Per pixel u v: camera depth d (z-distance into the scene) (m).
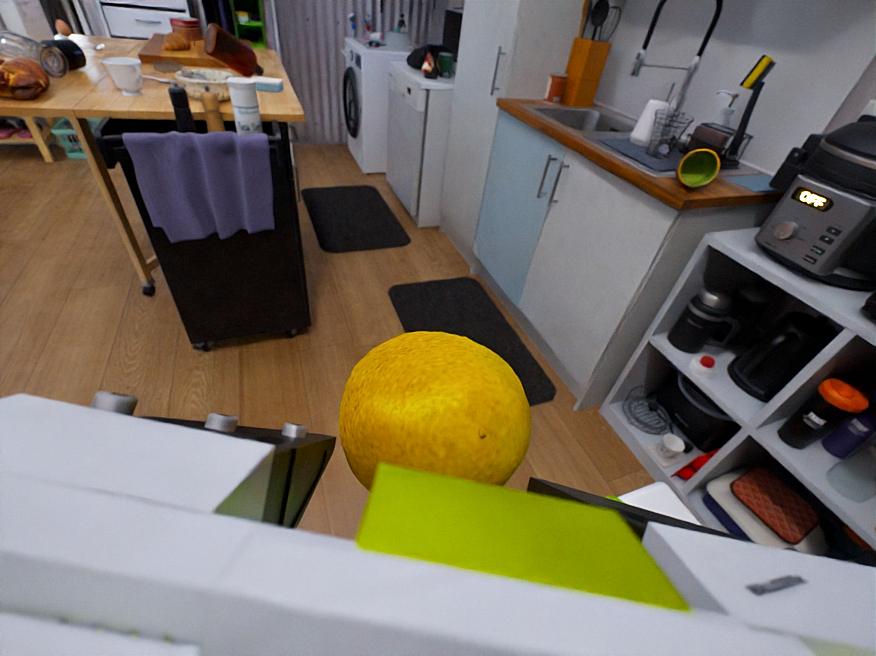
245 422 1.397
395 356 0.116
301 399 1.497
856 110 1.076
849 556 1.150
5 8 1.188
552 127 1.406
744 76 1.282
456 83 2.064
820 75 1.111
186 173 1.035
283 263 1.462
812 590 0.059
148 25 2.417
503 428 0.103
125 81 1.078
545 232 1.570
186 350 1.616
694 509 1.267
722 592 0.054
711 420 1.368
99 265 1.969
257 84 1.291
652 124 1.295
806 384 0.956
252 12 2.701
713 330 1.208
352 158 3.482
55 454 0.052
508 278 1.880
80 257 2.000
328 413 1.463
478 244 2.109
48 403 0.064
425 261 2.333
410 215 2.766
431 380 0.103
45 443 0.054
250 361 1.610
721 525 1.234
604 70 1.784
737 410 1.108
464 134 2.068
